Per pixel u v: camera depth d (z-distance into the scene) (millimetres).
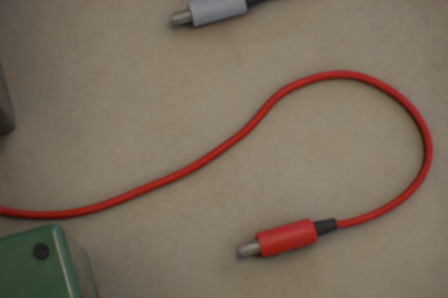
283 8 500
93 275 467
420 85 496
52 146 486
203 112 491
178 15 489
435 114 495
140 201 484
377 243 484
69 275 375
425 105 495
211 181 486
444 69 498
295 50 497
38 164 485
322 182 488
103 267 478
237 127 490
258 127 491
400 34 500
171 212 483
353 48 498
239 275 480
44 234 377
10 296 373
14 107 488
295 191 487
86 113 489
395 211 487
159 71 493
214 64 495
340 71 493
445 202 488
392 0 503
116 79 492
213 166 487
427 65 498
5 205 481
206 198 485
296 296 479
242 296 478
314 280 480
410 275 482
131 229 481
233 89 493
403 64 498
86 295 396
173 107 491
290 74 495
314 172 488
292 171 488
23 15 495
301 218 485
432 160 491
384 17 501
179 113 491
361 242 484
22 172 484
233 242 482
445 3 503
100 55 494
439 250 484
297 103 493
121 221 482
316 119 492
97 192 484
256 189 486
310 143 490
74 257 392
